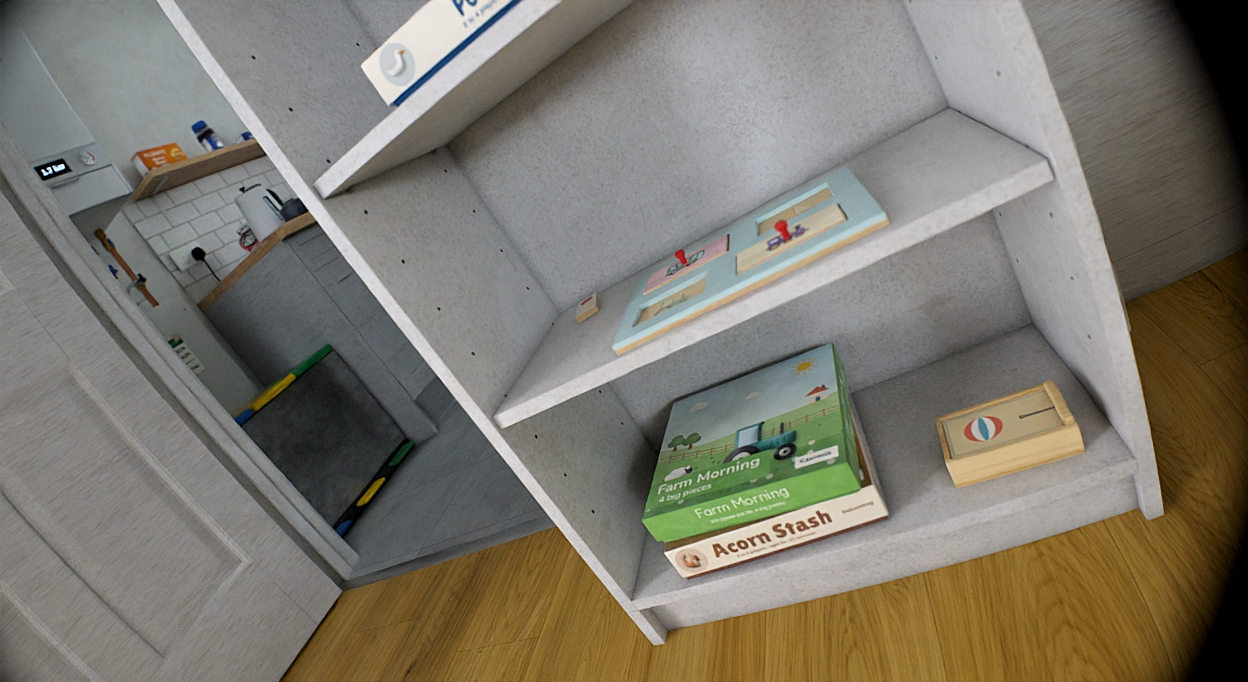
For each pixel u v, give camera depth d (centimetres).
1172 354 64.3
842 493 60.2
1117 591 48.5
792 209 64.1
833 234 49.9
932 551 62.1
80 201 170.1
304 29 65.8
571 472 75.5
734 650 70.4
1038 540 58.1
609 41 70.0
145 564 115.1
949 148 53.8
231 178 258.3
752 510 64.6
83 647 99.2
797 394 73.0
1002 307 72.9
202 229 236.8
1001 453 56.2
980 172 45.7
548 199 81.6
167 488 125.4
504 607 105.5
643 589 75.6
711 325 54.5
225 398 207.6
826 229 51.8
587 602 93.8
